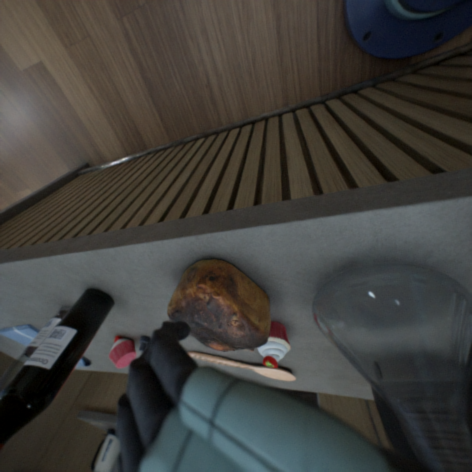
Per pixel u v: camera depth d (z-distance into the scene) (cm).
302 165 50.1
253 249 34.3
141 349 59.6
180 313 33.1
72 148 135.1
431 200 25.3
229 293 32.4
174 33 92.6
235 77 97.9
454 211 25.3
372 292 35.4
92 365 88.5
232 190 51.5
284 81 95.6
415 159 41.0
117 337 64.7
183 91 105.0
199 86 102.5
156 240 37.4
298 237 31.4
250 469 6.6
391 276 32.7
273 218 31.9
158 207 57.0
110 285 48.6
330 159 48.1
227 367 65.3
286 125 78.6
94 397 187.7
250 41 89.7
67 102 118.5
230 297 32.2
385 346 43.9
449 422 35.0
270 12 84.0
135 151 128.7
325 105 87.3
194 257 37.9
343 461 6.0
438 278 31.4
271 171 52.7
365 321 40.3
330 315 41.1
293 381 62.7
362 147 50.6
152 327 57.8
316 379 59.1
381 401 42.7
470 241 27.2
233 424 7.1
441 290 32.6
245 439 6.8
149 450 8.2
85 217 70.5
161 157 100.7
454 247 28.0
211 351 60.4
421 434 34.9
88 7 93.4
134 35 95.6
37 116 126.6
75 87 113.0
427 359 43.7
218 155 75.7
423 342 40.8
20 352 92.8
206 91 103.3
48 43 103.9
